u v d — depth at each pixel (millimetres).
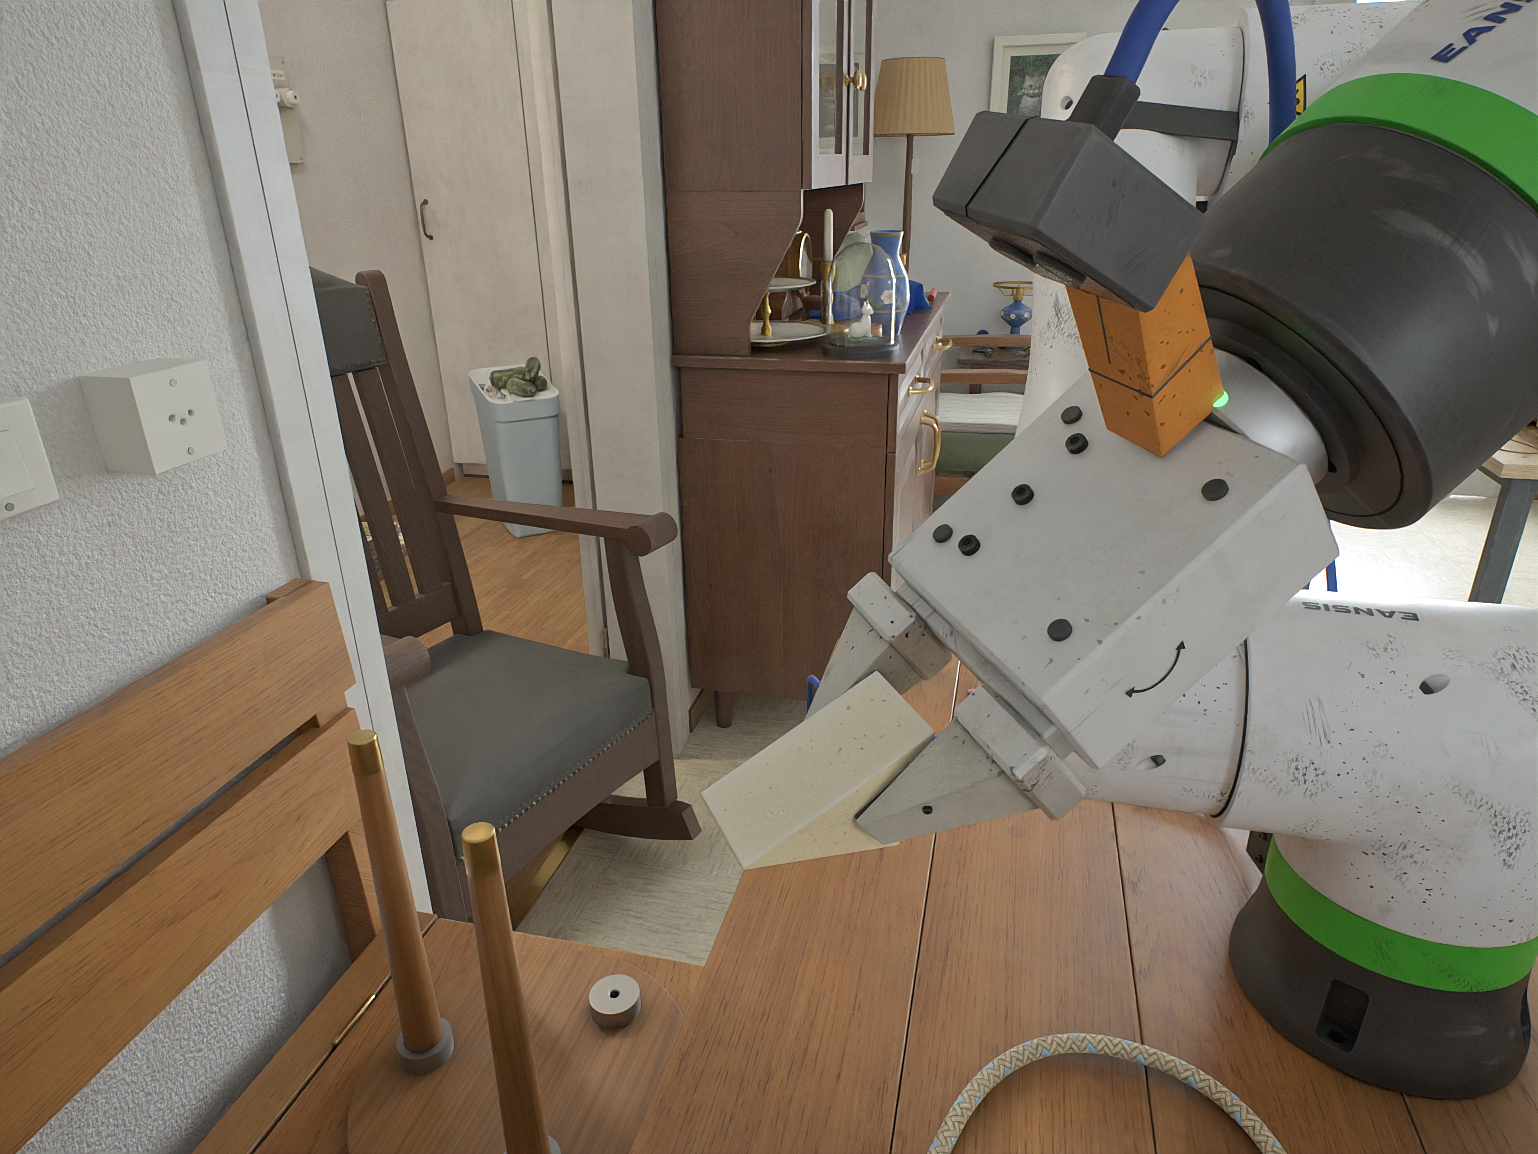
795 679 2153
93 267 726
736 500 2022
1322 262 228
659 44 1726
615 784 1644
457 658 1745
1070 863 709
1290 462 233
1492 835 473
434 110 3566
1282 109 293
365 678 1061
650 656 1680
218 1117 920
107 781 714
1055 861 711
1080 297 244
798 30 1663
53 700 723
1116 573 244
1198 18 3392
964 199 218
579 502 2041
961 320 3969
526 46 3400
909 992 601
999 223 207
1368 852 507
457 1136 814
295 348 920
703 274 1863
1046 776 237
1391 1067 528
